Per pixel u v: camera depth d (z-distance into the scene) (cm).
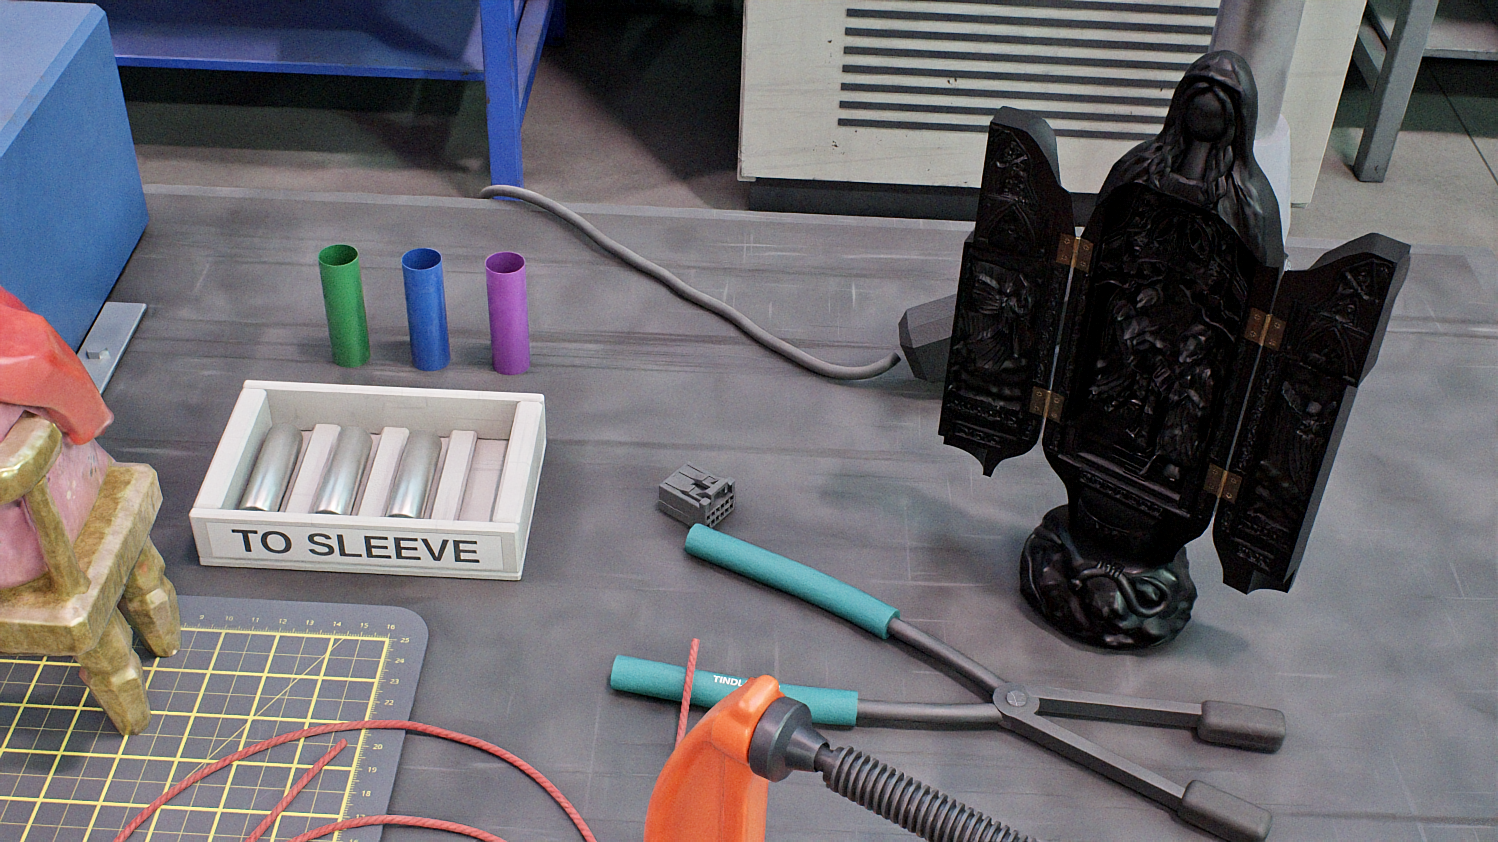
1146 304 74.3
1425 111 313.3
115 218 99.5
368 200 108.9
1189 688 79.1
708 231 107.6
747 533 86.1
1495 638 82.3
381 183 279.9
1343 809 73.9
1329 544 87.1
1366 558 86.4
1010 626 81.8
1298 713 78.1
